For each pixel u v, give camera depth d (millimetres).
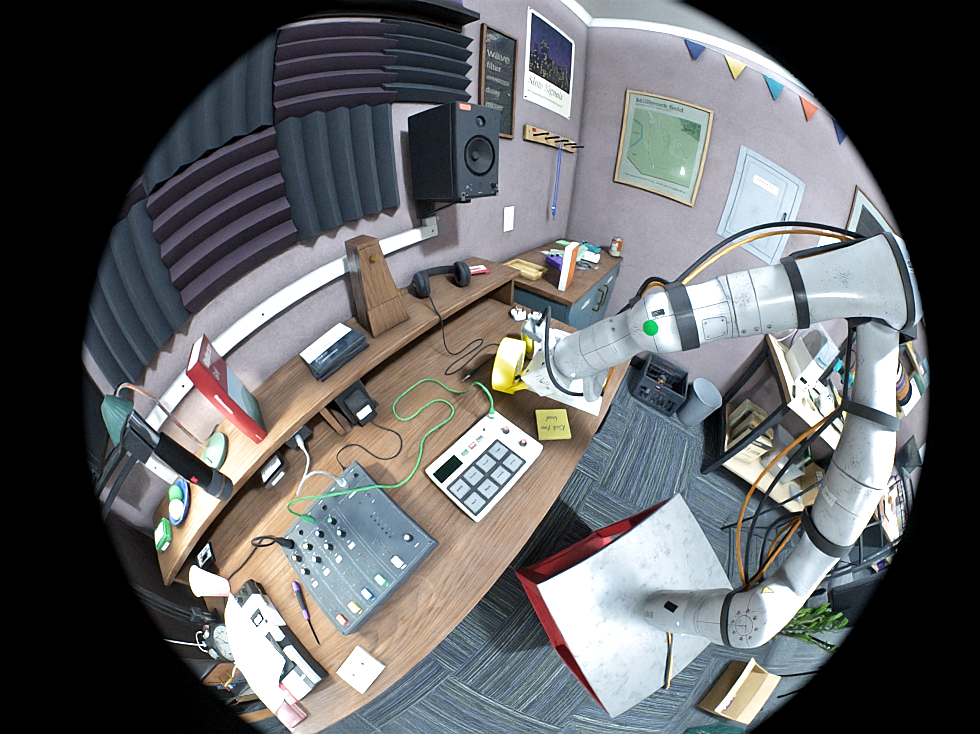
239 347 358
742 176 533
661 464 1249
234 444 320
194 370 177
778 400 1035
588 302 1048
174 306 157
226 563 233
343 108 216
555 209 1092
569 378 408
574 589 376
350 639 233
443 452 516
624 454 1300
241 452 313
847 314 59
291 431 375
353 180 374
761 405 1159
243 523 322
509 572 903
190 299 187
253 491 384
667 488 1148
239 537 295
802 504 731
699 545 403
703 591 231
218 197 145
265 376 451
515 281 930
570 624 325
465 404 602
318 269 452
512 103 517
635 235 1182
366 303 471
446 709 404
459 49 226
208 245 180
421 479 473
